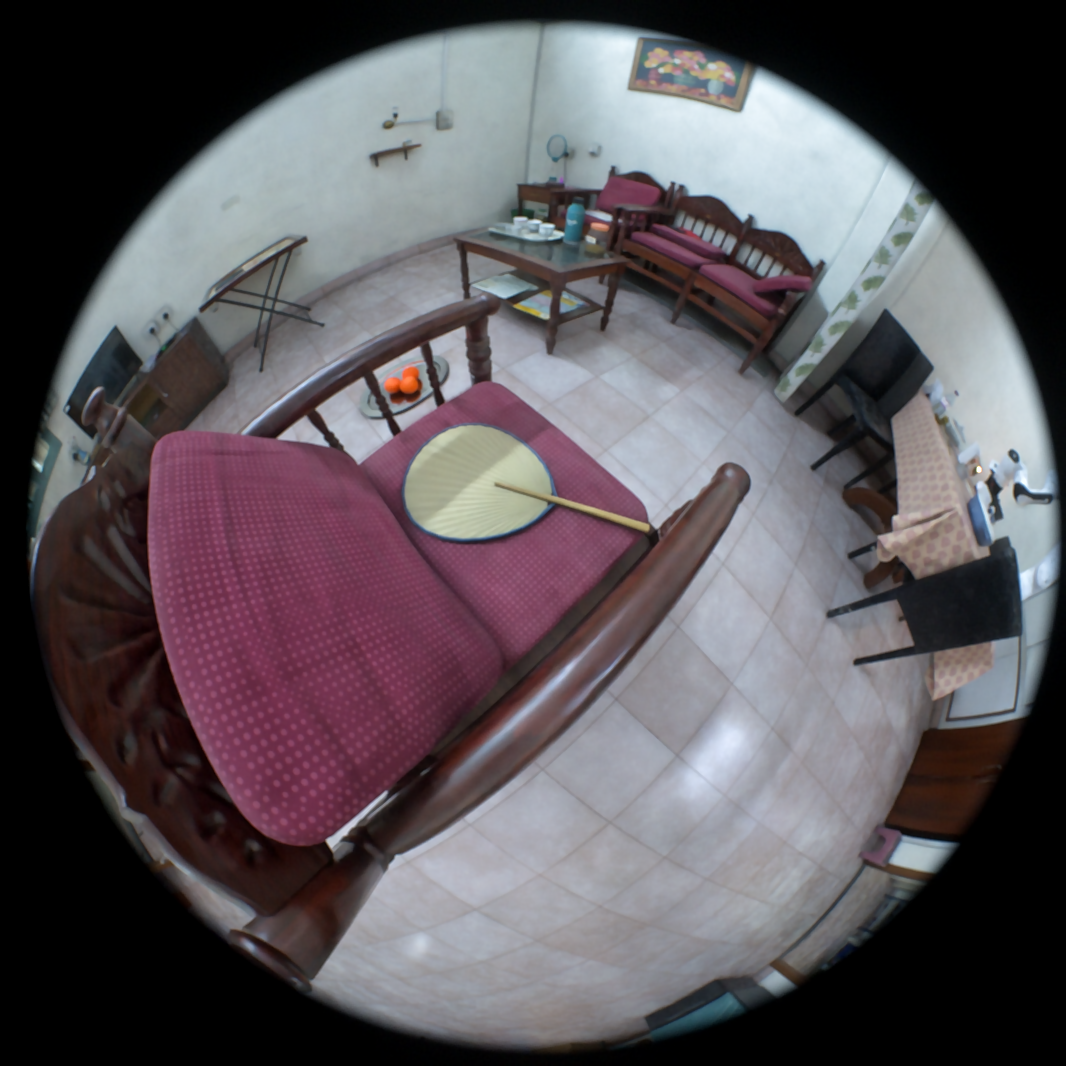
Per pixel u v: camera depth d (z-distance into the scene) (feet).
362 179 2.751
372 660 0.721
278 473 0.896
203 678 0.321
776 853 1.779
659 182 3.408
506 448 1.662
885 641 2.968
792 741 2.443
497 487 1.567
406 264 5.453
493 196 5.250
